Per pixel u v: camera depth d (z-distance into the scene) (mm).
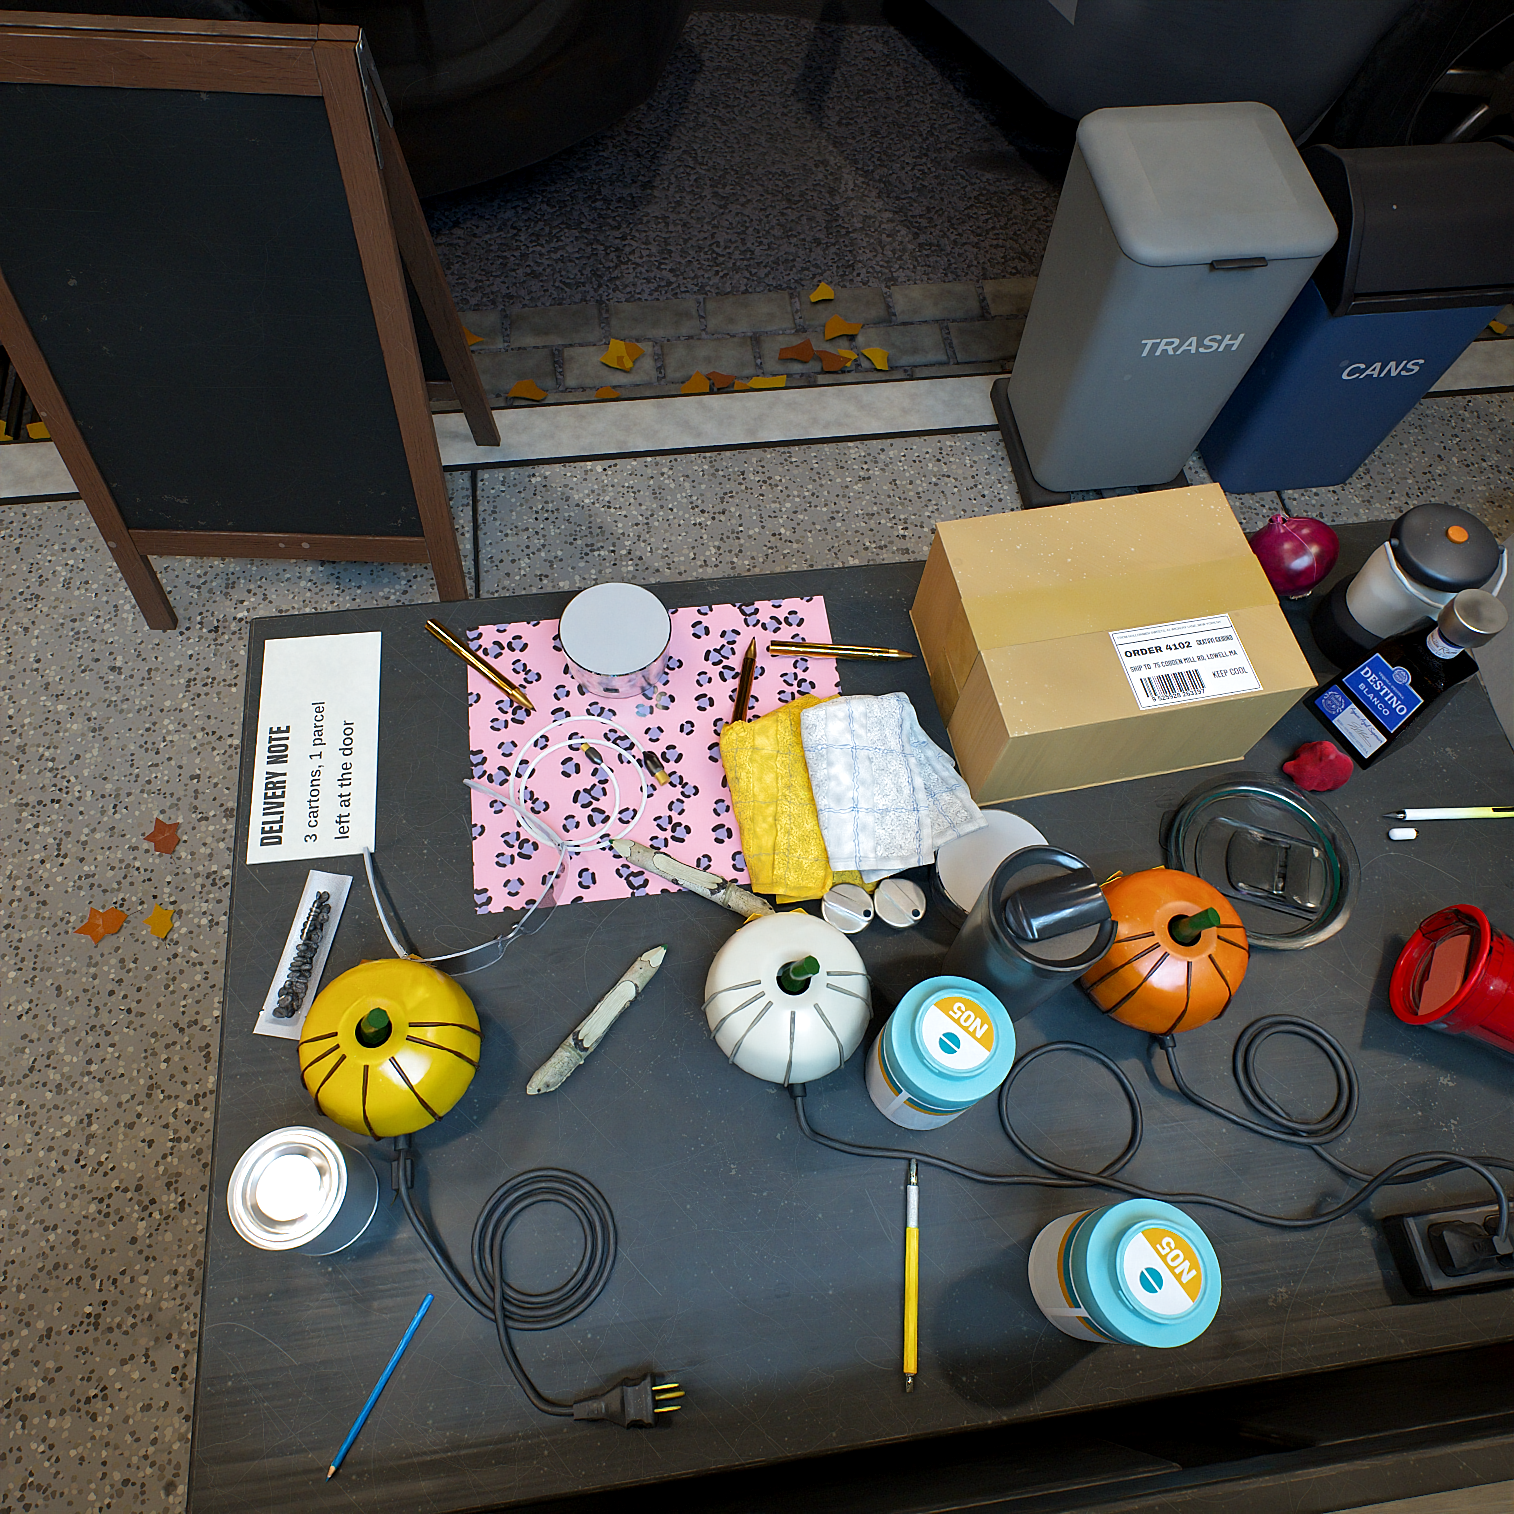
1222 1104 835
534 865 895
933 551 924
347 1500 703
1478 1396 705
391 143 1382
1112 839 928
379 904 843
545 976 856
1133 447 1958
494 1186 788
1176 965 775
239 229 1380
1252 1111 834
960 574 883
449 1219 777
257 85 1250
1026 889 689
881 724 907
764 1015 749
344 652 973
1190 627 869
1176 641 863
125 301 1452
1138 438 1937
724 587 1024
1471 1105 843
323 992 753
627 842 893
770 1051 748
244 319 1472
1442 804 956
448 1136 802
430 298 1678
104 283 1433
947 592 906
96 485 1669
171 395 1559
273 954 855
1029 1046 848
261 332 1487
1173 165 1631
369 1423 721
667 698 968
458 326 1749
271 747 929
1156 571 892
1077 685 842
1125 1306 647
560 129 2202
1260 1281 782
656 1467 718
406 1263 764
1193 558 900
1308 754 938
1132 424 1899
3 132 1292
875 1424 734
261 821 900
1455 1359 877
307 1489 704
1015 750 847
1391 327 1759
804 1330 756
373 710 949
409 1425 722
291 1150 720
